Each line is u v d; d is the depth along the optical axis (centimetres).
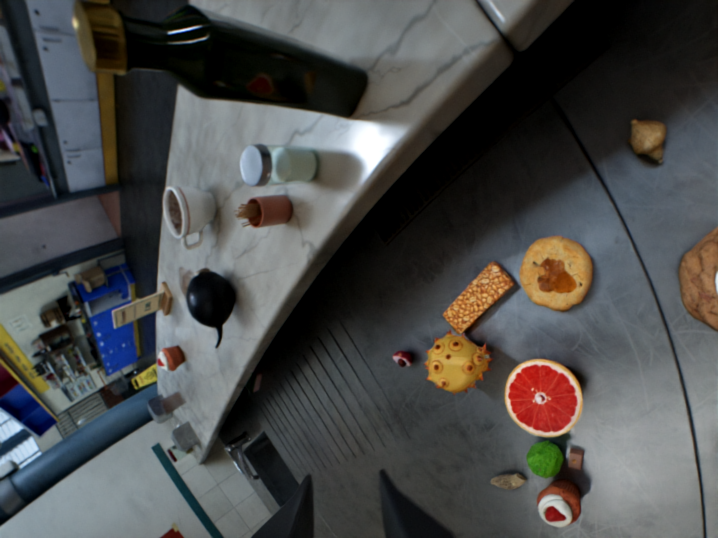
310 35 15.0
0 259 225.9
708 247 18.9
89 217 292.7
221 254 43.3
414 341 53.4
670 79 13.0
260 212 28.3
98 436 122.4
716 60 10.4
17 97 103.0
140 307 62.3
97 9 5.7
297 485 165.0
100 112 153.8
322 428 89.3
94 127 161.7
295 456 110.7
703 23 9.3
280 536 13.6
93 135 167.7
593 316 32.8
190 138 30.0
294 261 35.5
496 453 56.5
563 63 16.1
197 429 114.7
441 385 45.7
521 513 60.5
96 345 426.5
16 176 220.7
